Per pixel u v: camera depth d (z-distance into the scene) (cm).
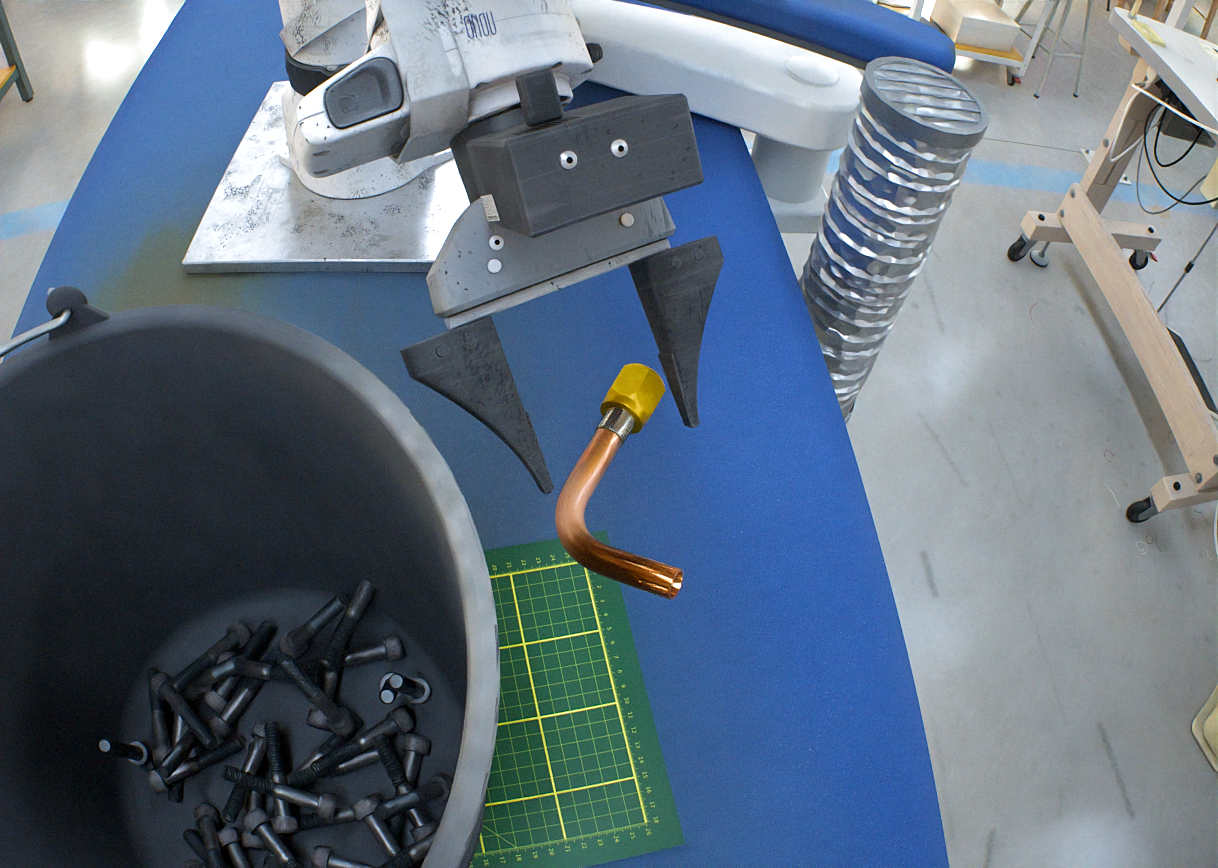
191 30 93.3
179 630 46.6
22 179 212.2
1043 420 175.8
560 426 60.0
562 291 67.5
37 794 31.0
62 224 69.8
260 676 43.8
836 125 75.5
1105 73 296.2
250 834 39.2
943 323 191.0
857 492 57.0
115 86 242.1
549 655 49.9
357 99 27.3
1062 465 168.7
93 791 37.0
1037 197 227.2
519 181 23.6
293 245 67.2
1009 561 154.2
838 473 57.9
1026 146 244.4
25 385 28.7
